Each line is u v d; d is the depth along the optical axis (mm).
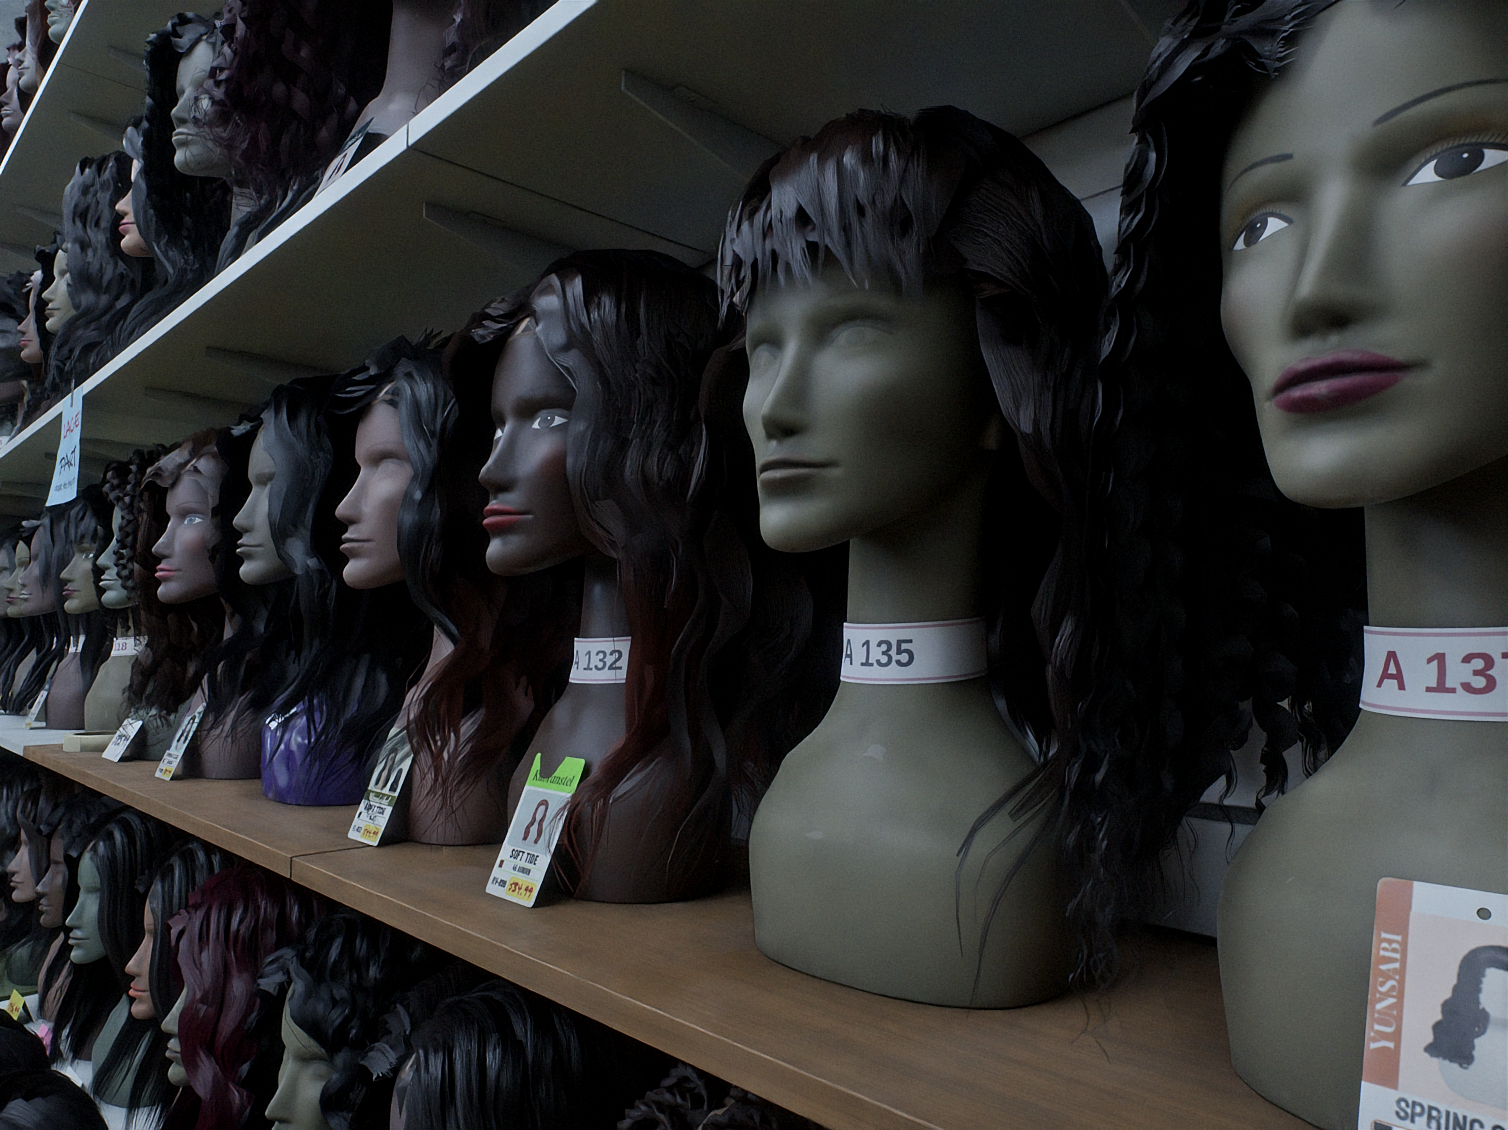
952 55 600
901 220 485
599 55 601
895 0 549
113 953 1511
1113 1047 436
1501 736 348
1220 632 462
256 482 1103
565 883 688
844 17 564
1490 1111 306
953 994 481
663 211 818
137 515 1426
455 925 618
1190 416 465
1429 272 312
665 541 645
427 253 908
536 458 679
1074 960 510
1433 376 311
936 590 542
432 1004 787
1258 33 358
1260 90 363
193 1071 1050
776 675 641
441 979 810
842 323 496
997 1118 370
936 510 545
